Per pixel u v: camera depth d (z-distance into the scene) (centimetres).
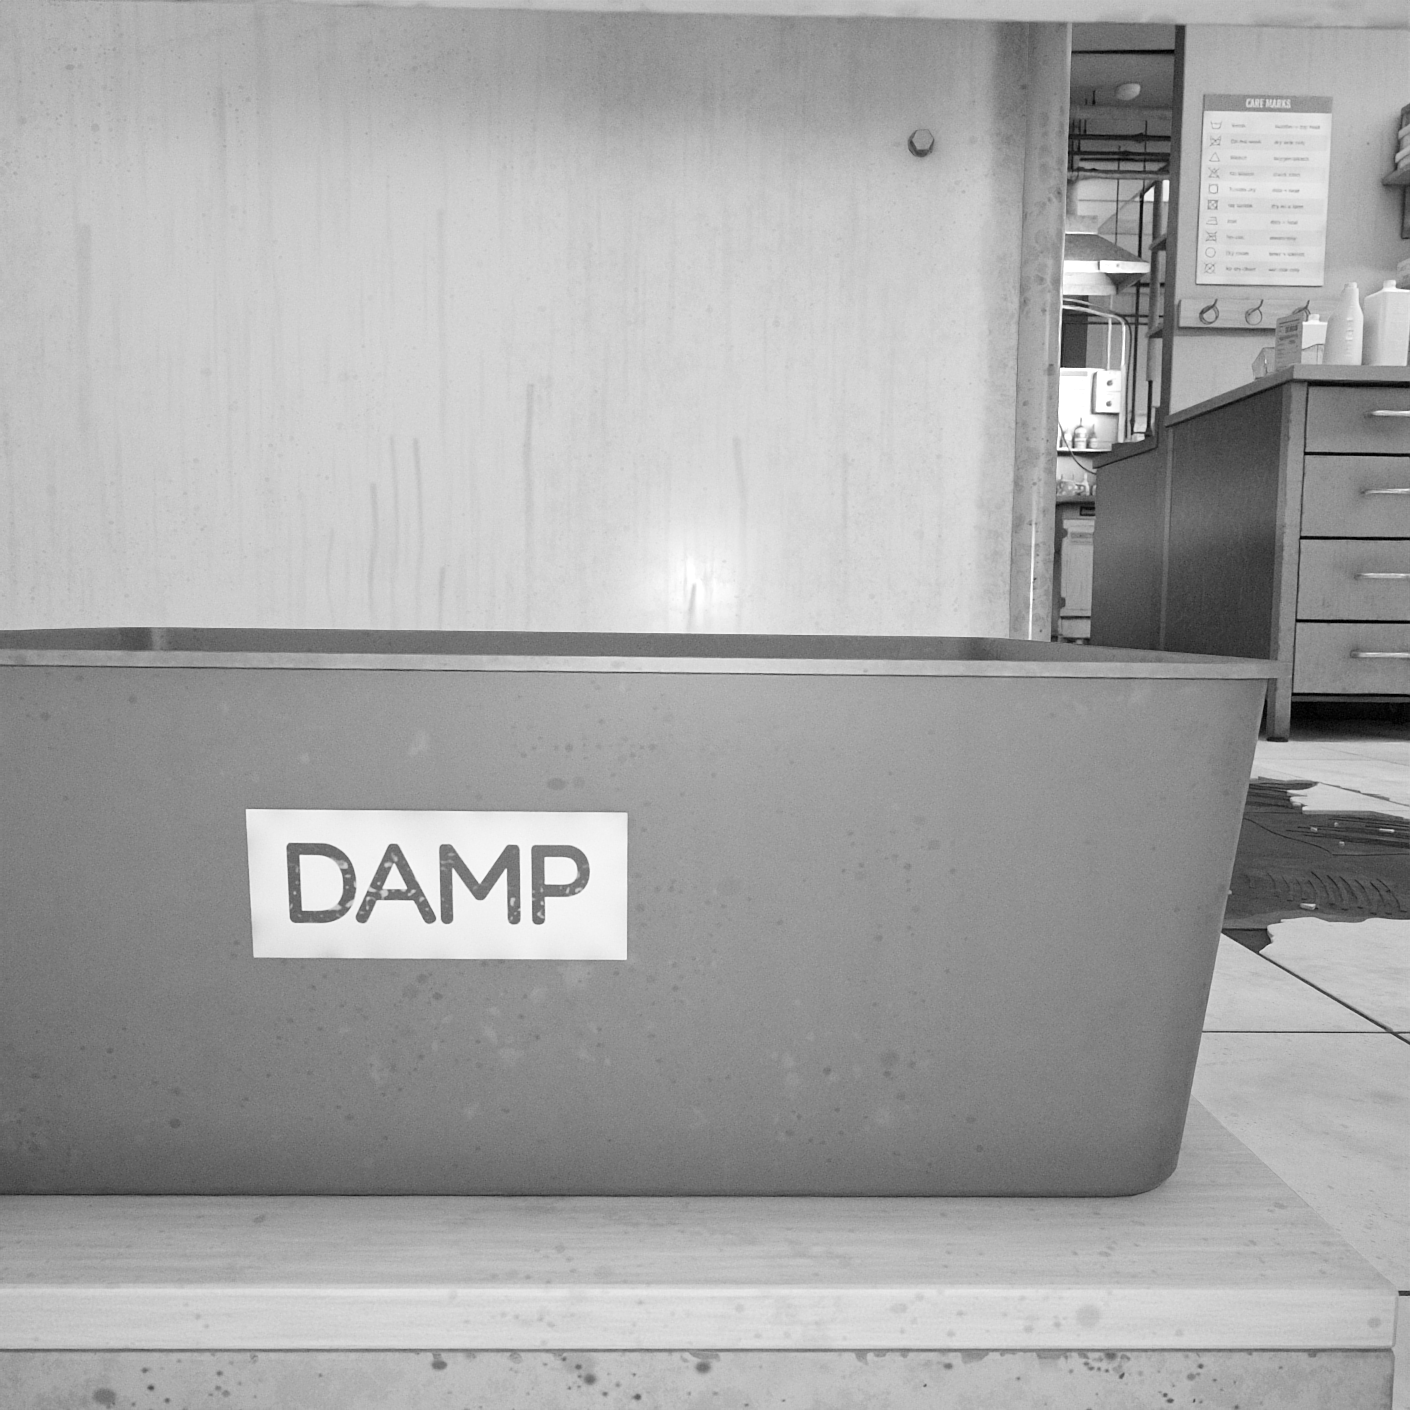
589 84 74.0
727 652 69.0
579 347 75.3
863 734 33.9
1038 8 19.2
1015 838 34.5
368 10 73.4
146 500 75.5
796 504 76.3
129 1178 35.8
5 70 73.3
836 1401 32.1
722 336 75.4
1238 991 94.9
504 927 34.6
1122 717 33.9
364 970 34.8
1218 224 346.1
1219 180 345.1
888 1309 31.9
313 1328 31.6
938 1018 35.4
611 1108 35.7
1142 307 909.1
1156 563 358.5
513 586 76.4
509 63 73.8
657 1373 31.9
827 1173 36.2
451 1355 31.8
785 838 34.4
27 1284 31.6
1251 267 347.2
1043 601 72.4
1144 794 34.3
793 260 75.1
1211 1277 32.6
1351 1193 61.7
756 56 74.1
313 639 68.5
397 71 73.7
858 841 34.4
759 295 75.2
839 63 74.2
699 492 76.1
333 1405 31.8
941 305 75.5
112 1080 35.3
